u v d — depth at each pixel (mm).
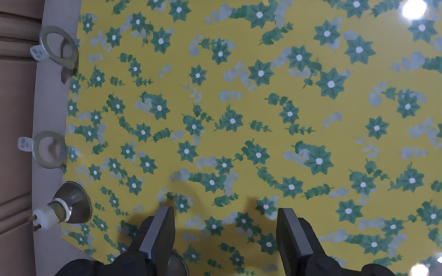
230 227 199
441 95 134
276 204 183
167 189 212
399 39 136
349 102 153
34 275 340
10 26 211
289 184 176
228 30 169
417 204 150
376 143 152
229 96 178
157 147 207
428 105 138
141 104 204
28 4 219
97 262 266
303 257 91
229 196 194
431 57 132
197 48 179
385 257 163
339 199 167
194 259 217
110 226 244
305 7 151
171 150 203
